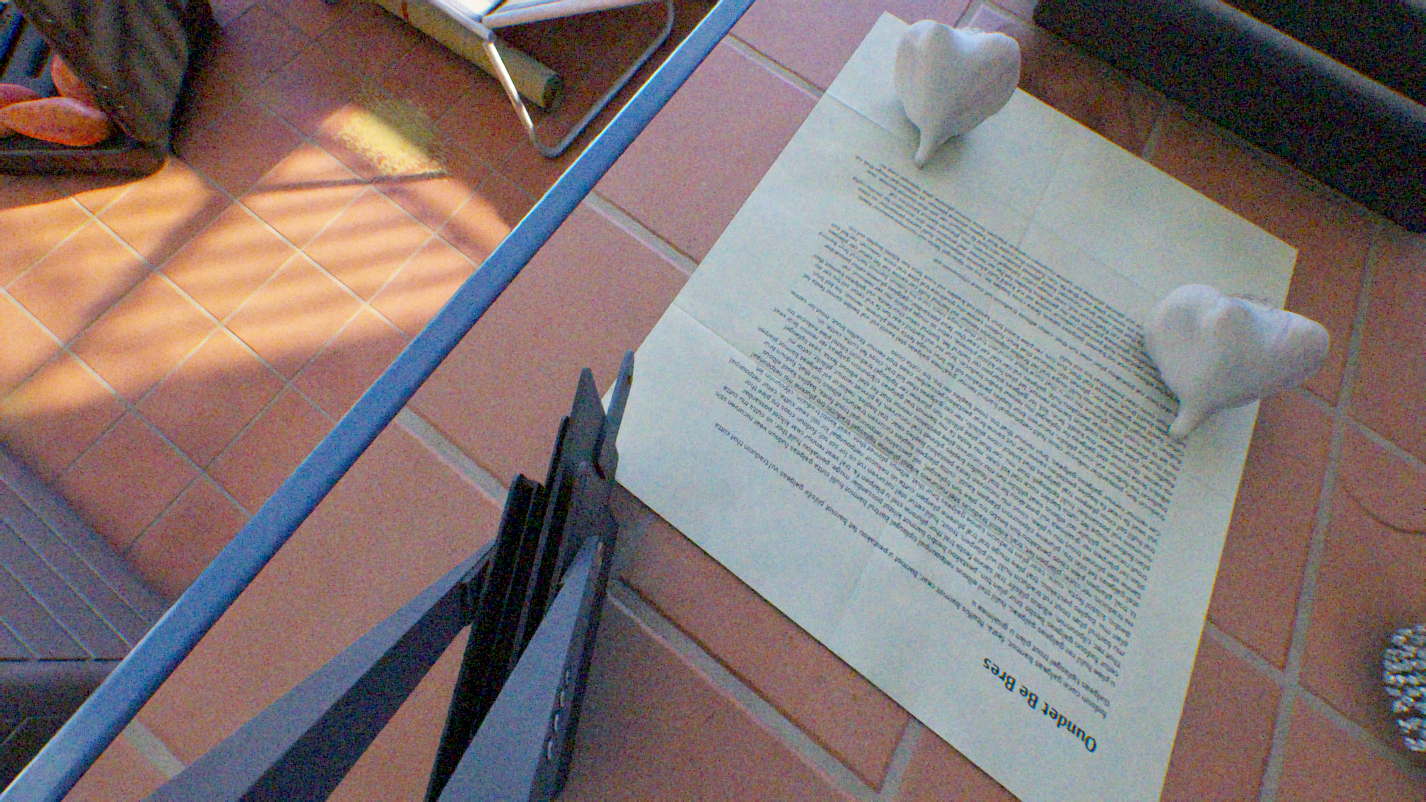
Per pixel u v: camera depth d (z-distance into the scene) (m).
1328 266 0.333
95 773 0.209
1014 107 0.356
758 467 0.266
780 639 0.242
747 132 0.334
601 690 0.230
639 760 0.223
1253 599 0.263
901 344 0.293
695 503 0.258
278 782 0.087
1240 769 0.238
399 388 0.266
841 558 0.255
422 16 1.444
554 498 0.164
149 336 1.181
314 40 1.482
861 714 0.235
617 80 1.483
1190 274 0.323
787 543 0.255
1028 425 0.283
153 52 1.196
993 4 0.389
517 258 0.294
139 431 1.115
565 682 0.114
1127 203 0.337
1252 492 0.281
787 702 0.234
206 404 1.142
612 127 0.328
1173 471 0.281
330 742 0.099
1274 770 0.239
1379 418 0.301
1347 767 0.242
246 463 1.110
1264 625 0.259
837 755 0.229
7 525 0.872
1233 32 0.299
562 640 0.121
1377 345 0.317
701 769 0.224
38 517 0.946
